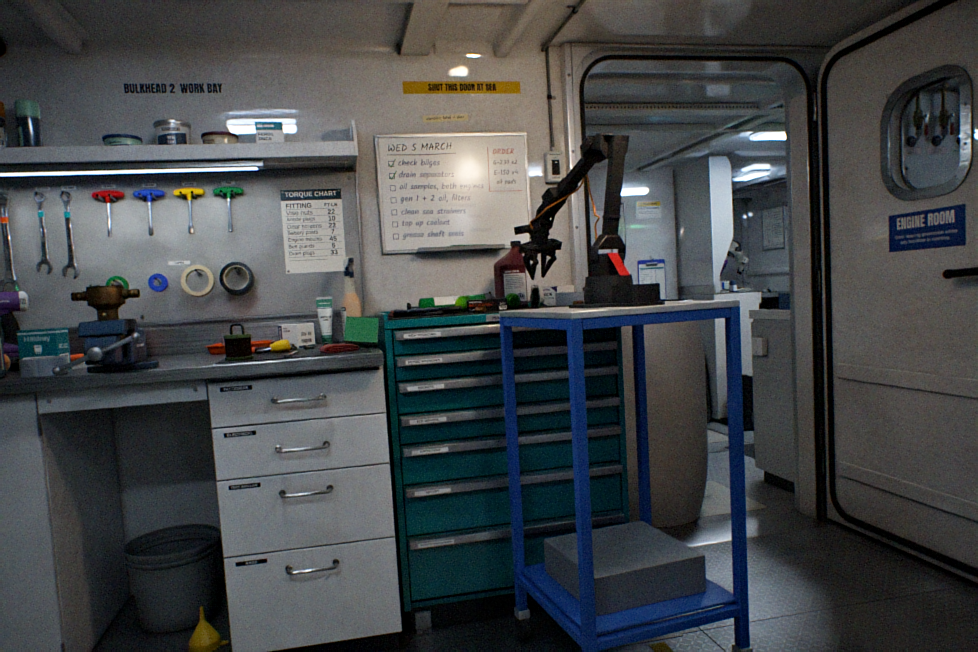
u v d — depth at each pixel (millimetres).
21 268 2217
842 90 2597
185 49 2273
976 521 2166
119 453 2300
